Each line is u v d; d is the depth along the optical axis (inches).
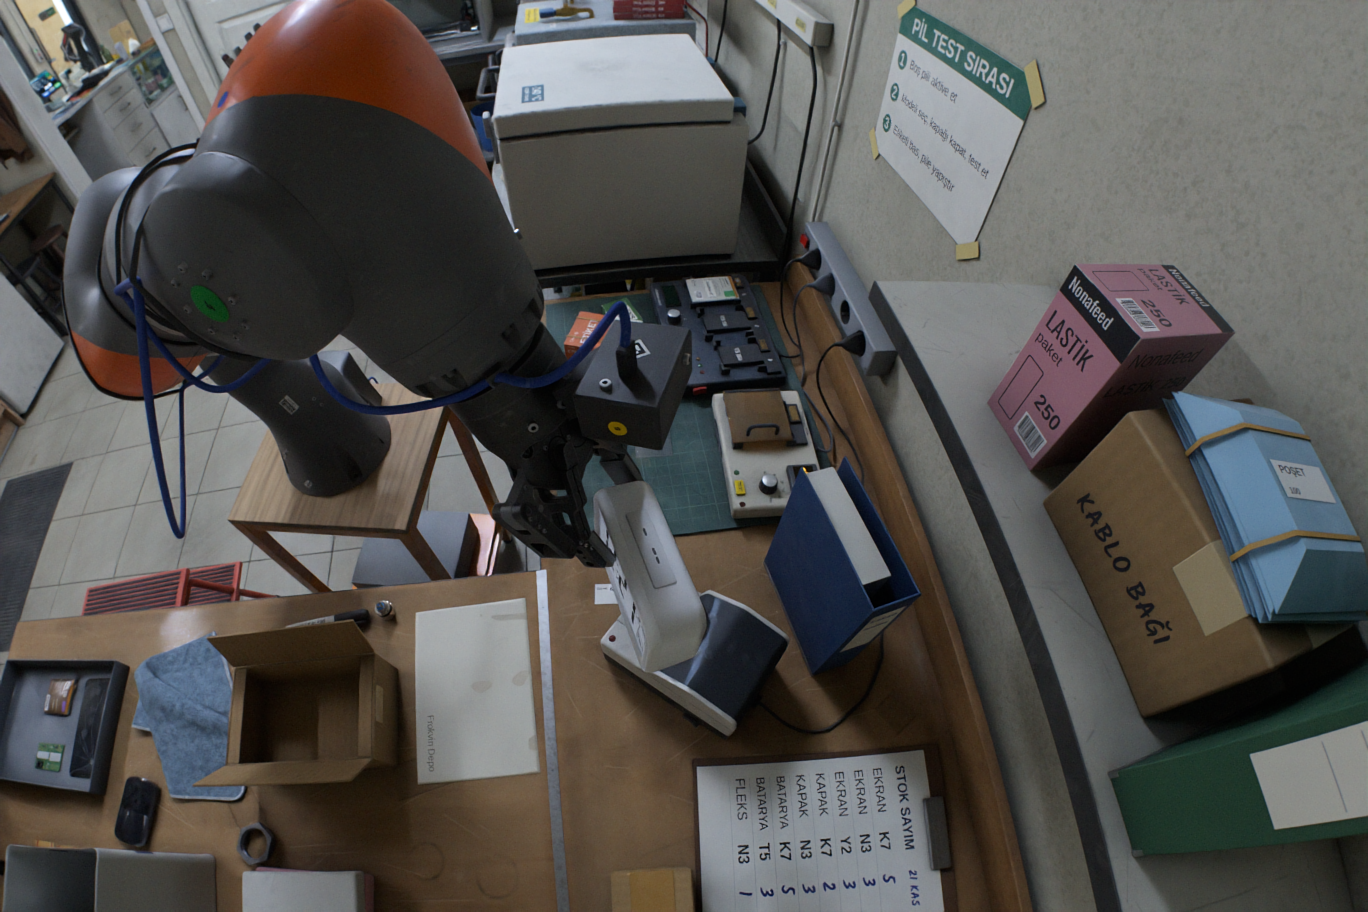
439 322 10.16
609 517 16.26
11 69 71.12
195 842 25.19
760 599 31.03
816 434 35.94
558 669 29.62
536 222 40.63
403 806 26.40
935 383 14.98
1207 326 9.45
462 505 74.38
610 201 39.72
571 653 30.01
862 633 23.46
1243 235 9.89
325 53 6.87
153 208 7.07
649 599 14.84
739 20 44.03
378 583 58.49
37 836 24.65
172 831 25.41
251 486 43.47
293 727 28.18
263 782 21.96
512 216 39.93
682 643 14.95
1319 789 5.14
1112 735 10.19
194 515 75.75
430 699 28.99
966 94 19.29
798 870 24.24
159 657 29.26
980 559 25.23
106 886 17.43
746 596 31.15
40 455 84.77
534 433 12.97
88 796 26.06
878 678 28.61
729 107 33.74
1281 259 9.01
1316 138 7.10
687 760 27.18
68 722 28.09
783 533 27.86
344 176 7.47
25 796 25.77
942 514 28.31
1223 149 9.63
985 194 20.12
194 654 29.84
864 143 29.03
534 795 26.61
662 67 36.49
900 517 31.00
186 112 135.38
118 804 25.95
